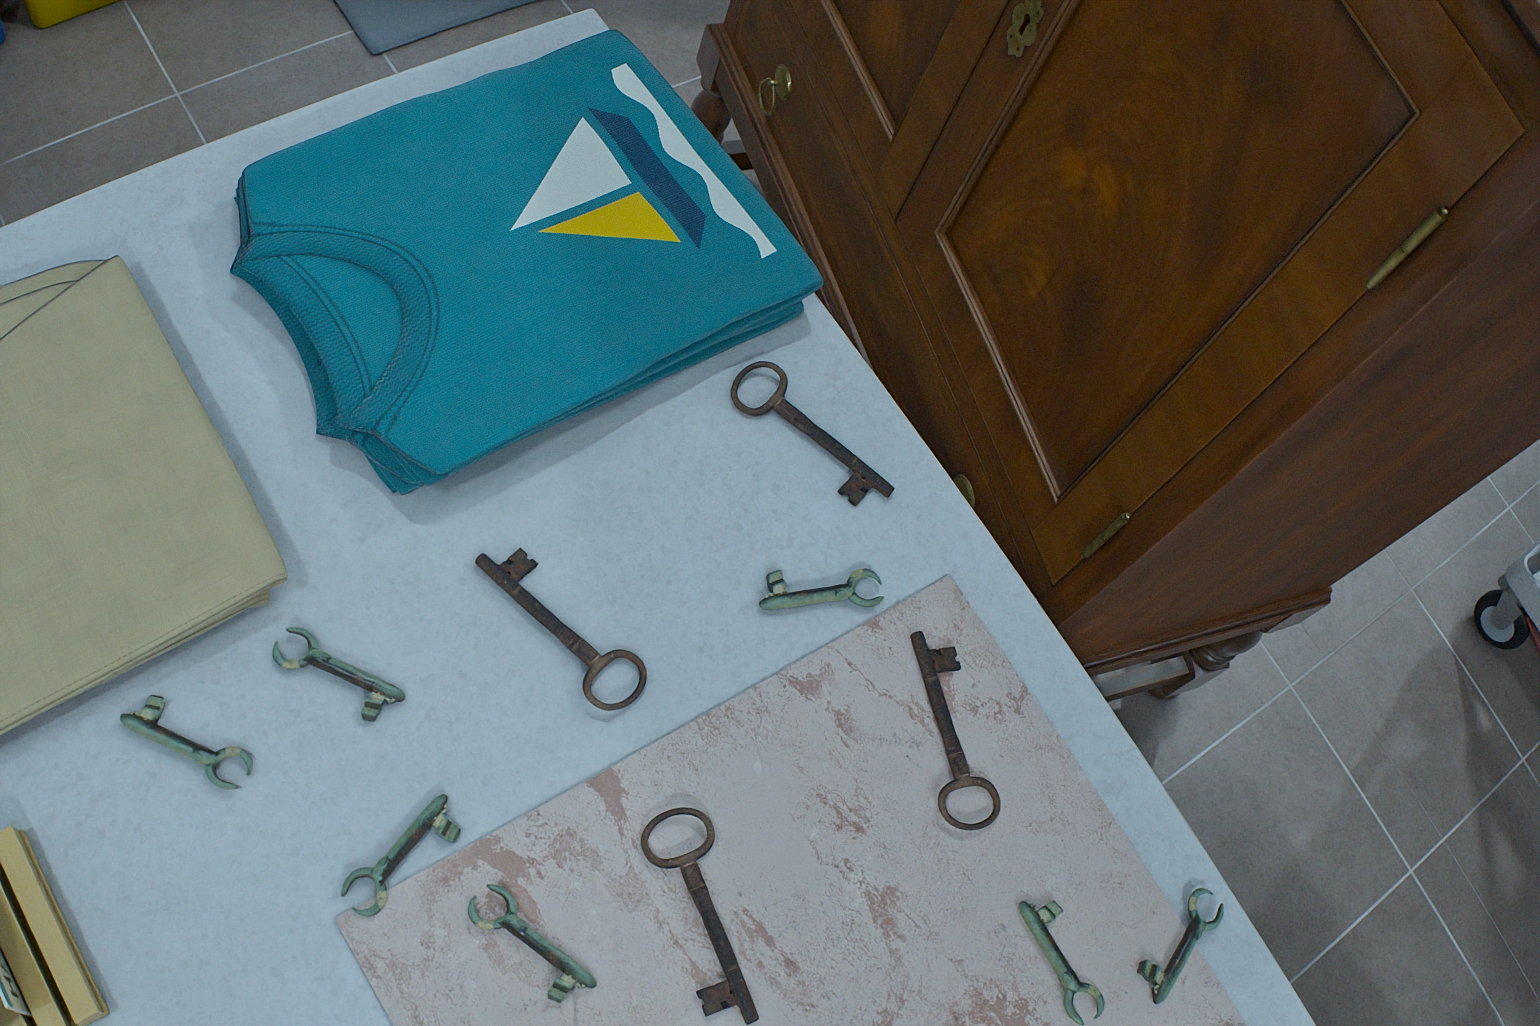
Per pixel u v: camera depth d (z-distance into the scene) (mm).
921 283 1349
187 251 926
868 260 1450
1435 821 1779
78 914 746
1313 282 829
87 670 773
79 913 746
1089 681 889
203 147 963
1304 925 1691
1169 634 1421
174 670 810
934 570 905
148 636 785
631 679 847
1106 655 1402
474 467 889
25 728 783
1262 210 871
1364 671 1857
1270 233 869
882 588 895
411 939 766
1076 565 1189
